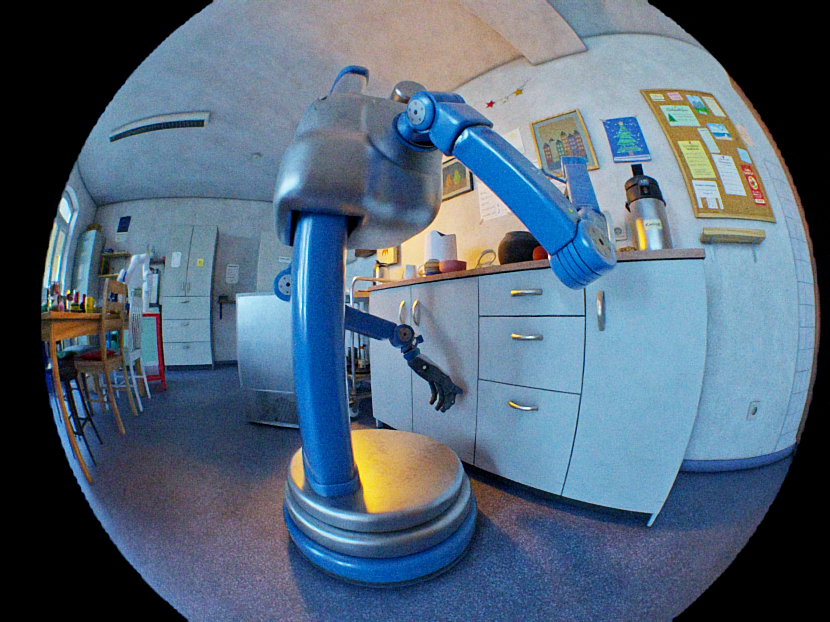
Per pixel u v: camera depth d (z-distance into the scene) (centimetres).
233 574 27.4
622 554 36.7
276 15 42.8
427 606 34.2
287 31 65.6
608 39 55.1
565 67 90.5
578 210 51.7
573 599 27.1
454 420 107.9
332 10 58.2
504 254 94.5
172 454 72.8
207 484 65.2
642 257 54.3
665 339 50.4
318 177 42.9
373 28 85.9
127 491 25.0
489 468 93.5
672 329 48.8
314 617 23.8
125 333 168.1
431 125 48.3
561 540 53.8
